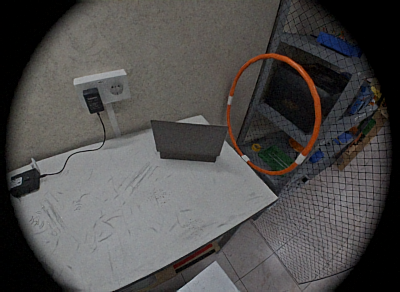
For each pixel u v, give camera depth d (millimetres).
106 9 370
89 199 452
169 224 429
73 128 540
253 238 1174
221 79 723
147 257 371
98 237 387
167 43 513
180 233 416
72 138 561
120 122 621
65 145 563
